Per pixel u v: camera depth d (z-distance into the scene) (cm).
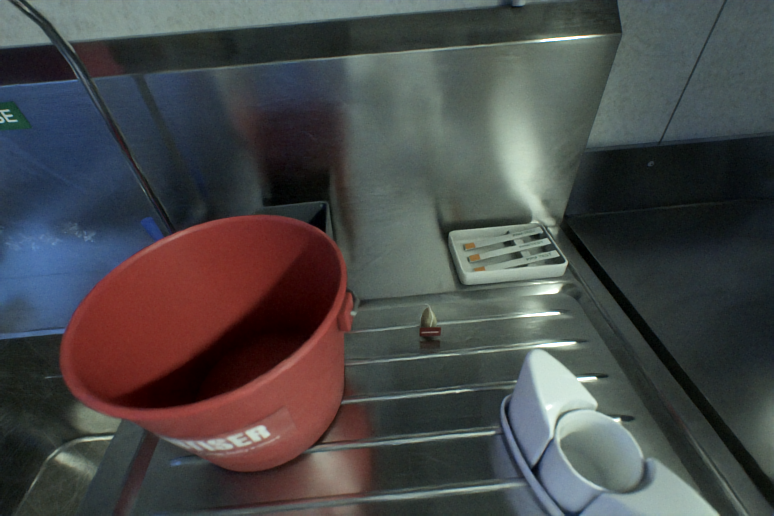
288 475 28.8
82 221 43.9
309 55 34.1
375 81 35.7
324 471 28.8
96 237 45.6
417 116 38.2
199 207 43.7
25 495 50.8
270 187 42.6
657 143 45.9
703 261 43.3
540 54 35.1
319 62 34.2
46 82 33.8
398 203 45.3
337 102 36.7
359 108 37.3
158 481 29.0
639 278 41.8
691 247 45.3
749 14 37.5
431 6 35.2
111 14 33.9
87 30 34.6
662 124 44.9
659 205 51.7
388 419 31.7
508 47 34.5
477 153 41.5
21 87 33.9
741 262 42.8
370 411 32.4
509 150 41.5
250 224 31.6
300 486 28.1
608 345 35.9
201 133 37.9
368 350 37.3
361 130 38.8
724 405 30.3
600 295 39.5
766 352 33.7
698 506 18.2
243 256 33.3
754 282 40.3
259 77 34.7
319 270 31.3
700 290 39.9
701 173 48.6
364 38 34.2
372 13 35.3
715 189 50.5
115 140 33.4
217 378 35.1
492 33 34.3
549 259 44.8
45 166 39.1
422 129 39.2
